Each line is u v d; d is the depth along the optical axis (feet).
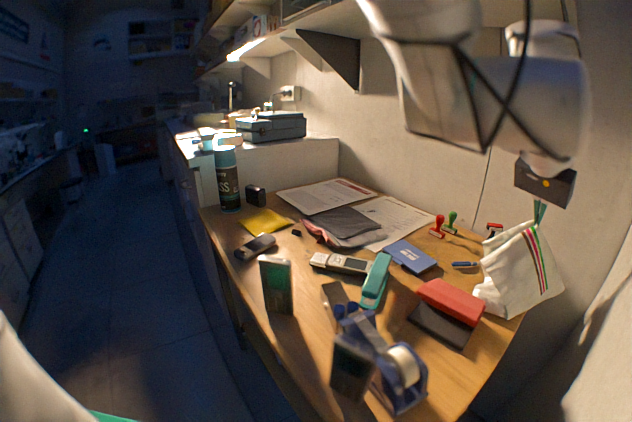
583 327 1.078
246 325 3.354
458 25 0.496
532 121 0.551
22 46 4.820
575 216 1.297
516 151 0.962
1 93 3.630
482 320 1.189
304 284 1.563
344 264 1.661
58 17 7.770
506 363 1.903
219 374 3.054
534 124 0.551
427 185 2.507
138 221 7.261
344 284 1.562
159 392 2.588
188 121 5.509
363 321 1.106
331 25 2.147
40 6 5.121
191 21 13.765
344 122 3.361
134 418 2.101
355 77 2.886
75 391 2.090
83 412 0.390
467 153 2.045
